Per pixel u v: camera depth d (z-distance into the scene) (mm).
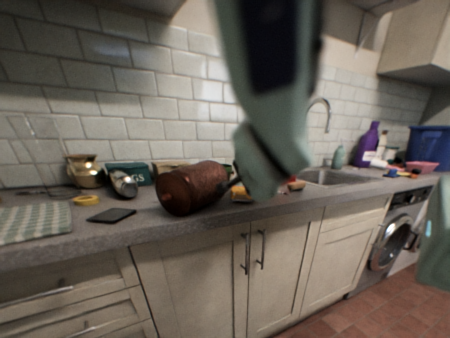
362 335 1397
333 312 1569
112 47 737
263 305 1041
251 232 757
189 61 865
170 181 526
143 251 581
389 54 1316
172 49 821
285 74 159
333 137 1472
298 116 195
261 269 824
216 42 881
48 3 629
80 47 702
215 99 981
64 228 471
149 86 837
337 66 1235
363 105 1474
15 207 591
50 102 723
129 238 508
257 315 1042
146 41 774
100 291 572
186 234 582
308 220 894
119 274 585
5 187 765
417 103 1780
